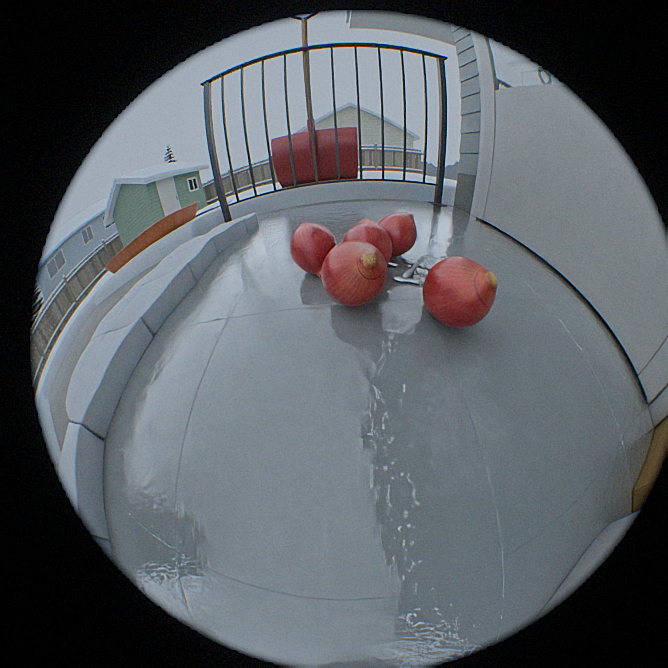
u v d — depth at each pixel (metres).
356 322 0.208
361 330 0.200
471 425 0.127
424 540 0.076
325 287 0.190
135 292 0.252
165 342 0.203
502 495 0.086
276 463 0.115
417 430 0.130
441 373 0.161
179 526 0.062
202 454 0.112
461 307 0.147
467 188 0.650
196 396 0.148
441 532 0.078
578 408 0.112
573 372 0.142
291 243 0.239
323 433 0.131
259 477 0.107
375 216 0.543
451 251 0.346
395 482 0.106
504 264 0.323
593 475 0.058
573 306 0.235
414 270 0.269
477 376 0.156
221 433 0.127
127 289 0.483
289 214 0.678
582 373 0.138
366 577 0.061
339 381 0.161
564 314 0.216
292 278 0.281
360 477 0.110
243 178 5.851
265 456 0.118
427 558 0.067
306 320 0.214
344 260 0.165
